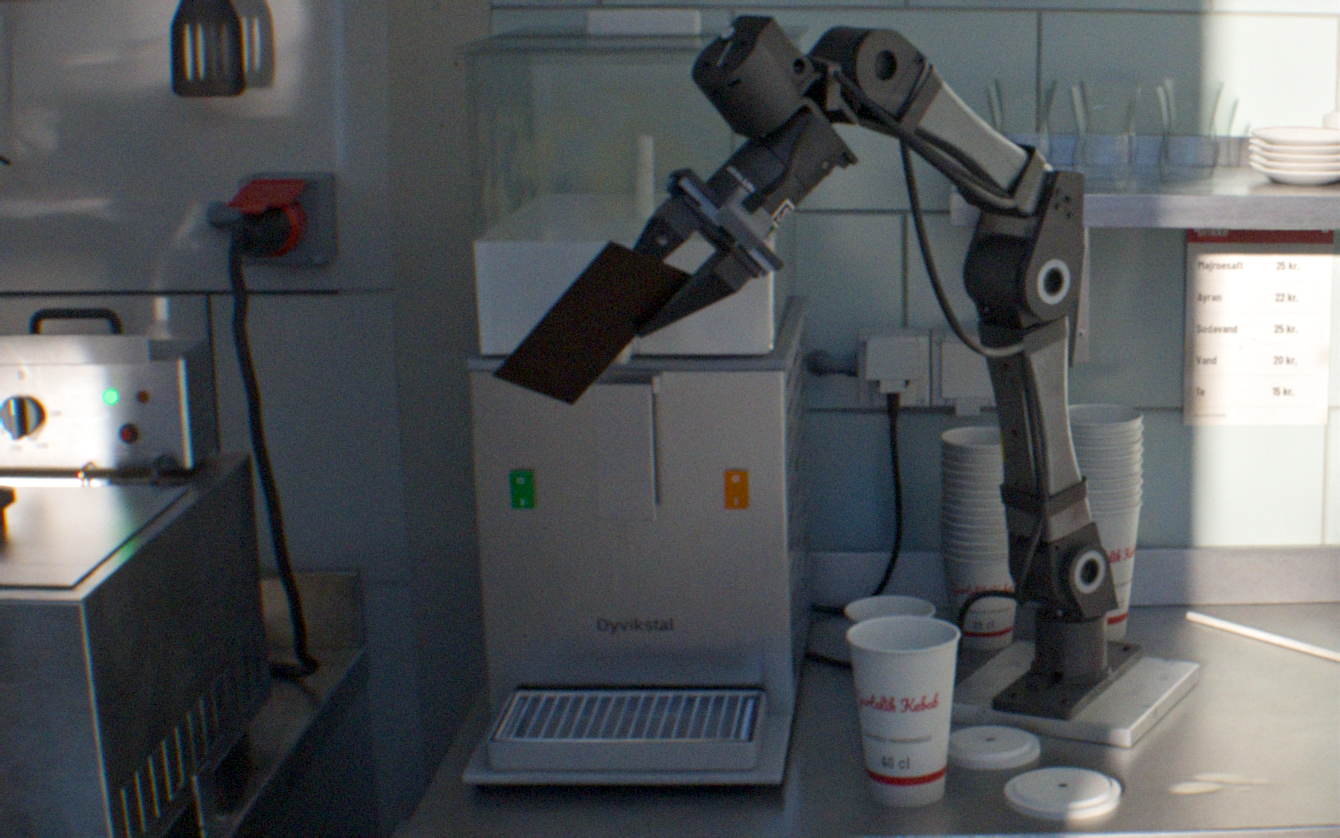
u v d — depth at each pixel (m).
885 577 2.205
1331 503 2.320
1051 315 1.857
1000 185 1.804
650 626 1.841
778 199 1.641
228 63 2.043
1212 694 2.031
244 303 1.848
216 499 1.769
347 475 2.141
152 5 2.018
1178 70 2.207
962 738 1.869
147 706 1.578
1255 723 1.962
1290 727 1.955
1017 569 1.949
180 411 1.773
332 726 2.018
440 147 2.098
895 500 2.181
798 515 2.000
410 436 2.147
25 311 2.050
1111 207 1.979
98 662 1.477
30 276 2.045
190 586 1.694
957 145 1.760
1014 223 1.905
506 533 1.806
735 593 1.849
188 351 1.789
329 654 2.124
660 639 1.845
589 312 1.628
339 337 2.114
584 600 1.828
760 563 1.847
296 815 1.892
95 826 1.478
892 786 1.739
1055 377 1.887
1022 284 1.831
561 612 1.826
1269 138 2.060
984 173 1.790
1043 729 1.909
